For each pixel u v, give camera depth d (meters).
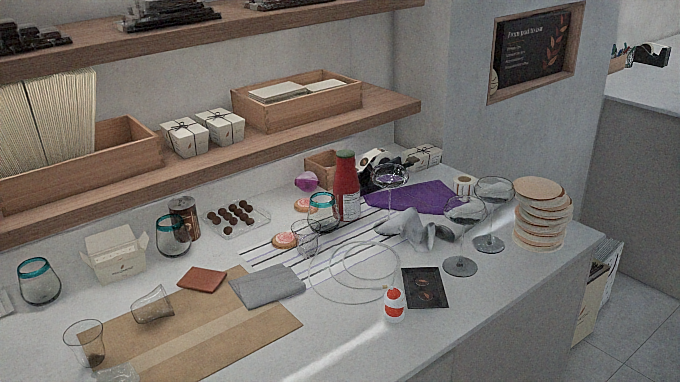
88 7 1.217
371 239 1.460
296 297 1.252
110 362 1.075
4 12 1.114
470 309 1.192
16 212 1.043
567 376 2.150
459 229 1.431
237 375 1.042
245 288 1.267
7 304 1.237
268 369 1.054
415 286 1.268
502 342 1.299
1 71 0.885
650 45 2.941
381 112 1.496
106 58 0.987
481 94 1.885
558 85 2.197
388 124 2.000
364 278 1.301
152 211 1.501
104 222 1.422
